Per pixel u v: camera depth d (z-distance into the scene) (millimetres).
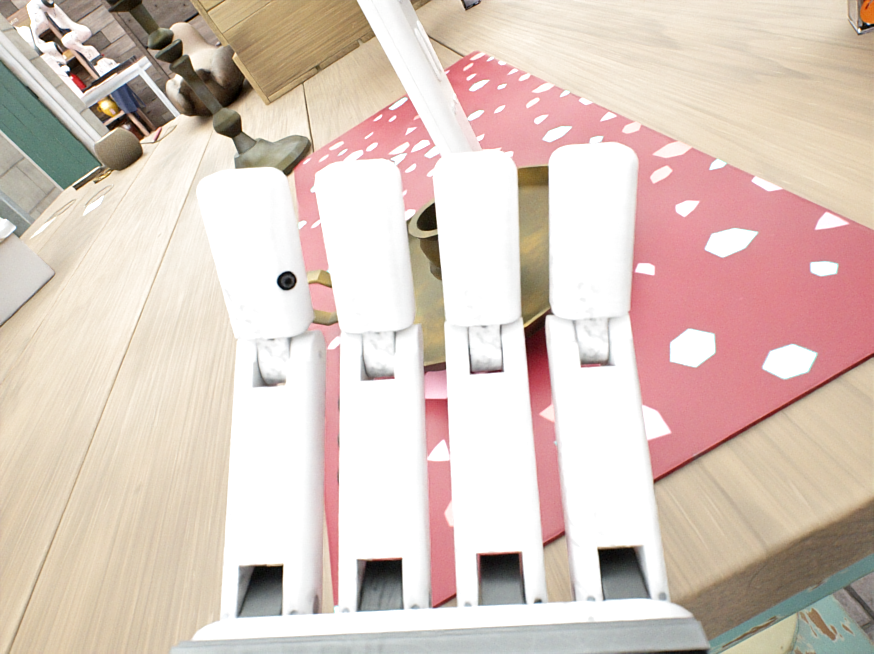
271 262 95
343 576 92
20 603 253
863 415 143
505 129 368
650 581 90
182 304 423
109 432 331
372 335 104
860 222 185
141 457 294
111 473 296
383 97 572
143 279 515
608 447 96
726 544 136
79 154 4023
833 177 205
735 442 153
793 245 189
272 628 81
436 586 162
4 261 652
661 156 263
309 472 99
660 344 186
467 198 91
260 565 102
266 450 98
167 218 638
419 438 99
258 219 92
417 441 99
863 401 145
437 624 80
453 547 169
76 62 6846
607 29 415
